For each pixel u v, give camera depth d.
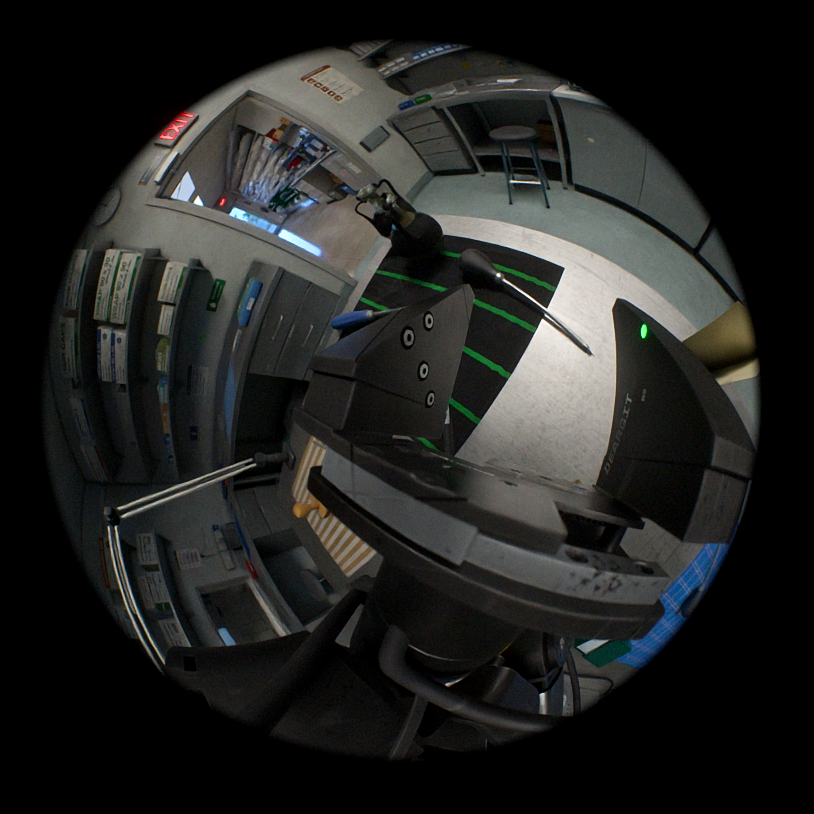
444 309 0.082
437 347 0.083
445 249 0.268
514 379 0.213
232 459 1.195
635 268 0.473
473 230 0.241
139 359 0.640
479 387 0.236
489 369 0.229
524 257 0.199
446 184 1.252
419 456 0.052
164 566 0.475
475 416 0.236
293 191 2.872
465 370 0.247
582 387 0.165
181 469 1.195
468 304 0.102
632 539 0.093
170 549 0.694
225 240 0.769
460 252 0.253
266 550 1.315
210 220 0.582
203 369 1.173
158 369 0.731
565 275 0.169
